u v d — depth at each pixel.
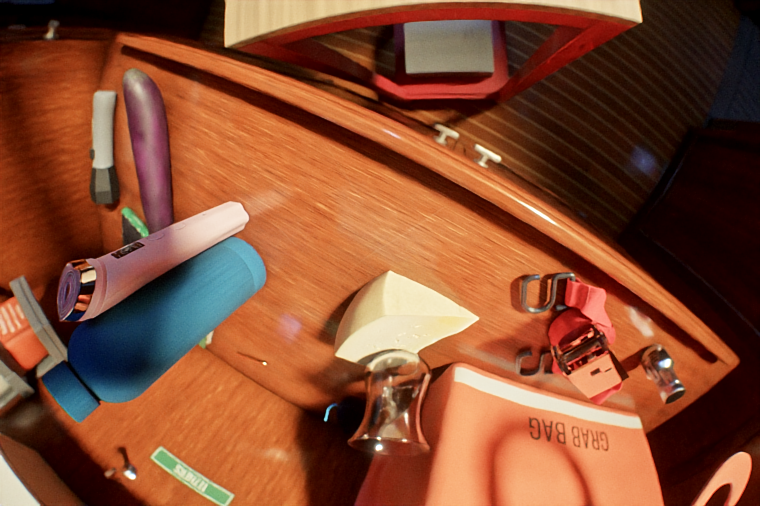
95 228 0.370
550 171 0.954
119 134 0.269
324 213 0.227
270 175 0.227
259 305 0.297
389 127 0.173
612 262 0.161
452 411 0.196
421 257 0.220
